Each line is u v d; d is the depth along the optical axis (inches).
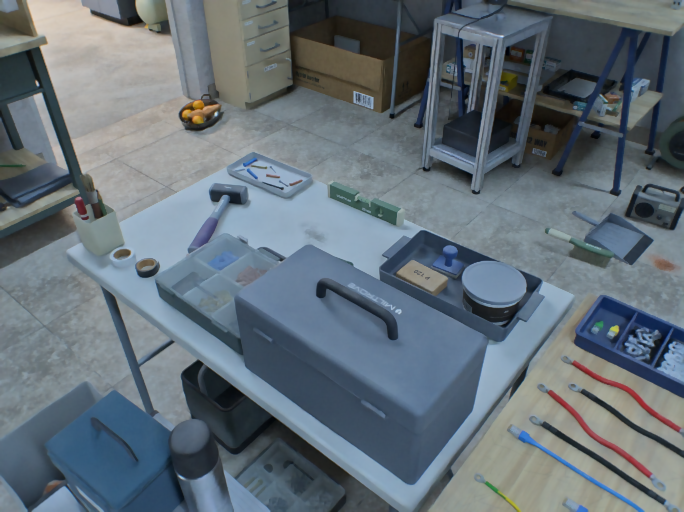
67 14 206.62
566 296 48.60
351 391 34.24
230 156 125.35
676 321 85.48
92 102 147.85
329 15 167.01
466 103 145.12
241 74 137.54
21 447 58.94
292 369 37.87
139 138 132.27
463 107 124.84
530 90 110.07
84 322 86.56
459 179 117.04
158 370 79.25
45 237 103.20
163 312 47.60
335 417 37.24
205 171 120.52
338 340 35.17
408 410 31.37
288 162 123.07
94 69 165.42
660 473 33.48
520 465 33.96
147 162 123.68
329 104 145.48
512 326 44.62
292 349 36.49
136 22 196.99
